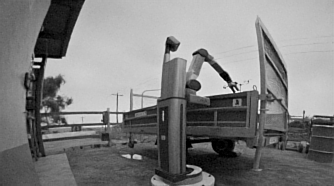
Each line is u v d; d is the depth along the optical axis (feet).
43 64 4.413
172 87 2.540
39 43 3.198
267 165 5.564
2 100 0.938
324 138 5.906
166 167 3.115
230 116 3.147
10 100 1.192
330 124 8.286
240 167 5.227
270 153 8.569
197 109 3.664
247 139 3.778
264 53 2.334
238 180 3.886
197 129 3.788
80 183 3.170
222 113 3.255
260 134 2.770
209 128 3.540
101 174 3.995
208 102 3.129
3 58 0.644
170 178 3.012
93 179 3.536
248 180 3.872
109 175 3.966
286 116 5.084
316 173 4.387
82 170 4.269
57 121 86.806
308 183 3.459
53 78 74.656
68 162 5.183
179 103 2.612
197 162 5.903
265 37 2.532
